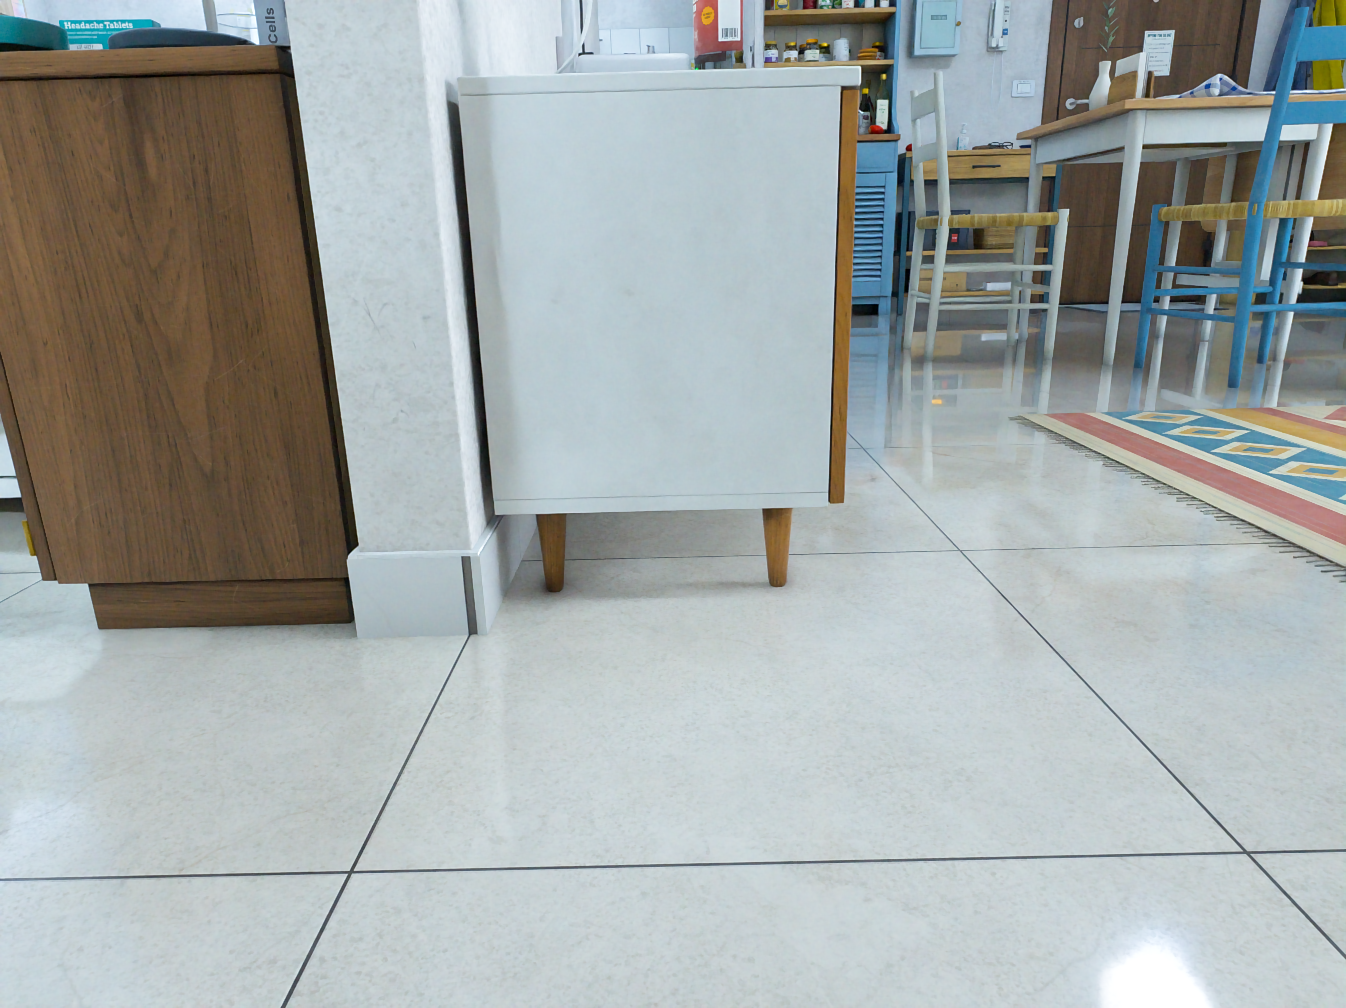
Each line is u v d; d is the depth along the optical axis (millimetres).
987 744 719
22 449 912
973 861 585
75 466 915
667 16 4494
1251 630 910
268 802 667
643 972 503
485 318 925
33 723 789
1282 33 4432
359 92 797
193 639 953
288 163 829
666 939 527
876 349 3243
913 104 2914
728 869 584
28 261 855
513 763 710
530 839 618
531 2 1448
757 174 884
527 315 925
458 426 889
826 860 590
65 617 1020
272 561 947
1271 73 4482
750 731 747
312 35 783
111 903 568
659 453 969
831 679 831
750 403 953
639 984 495
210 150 825
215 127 819
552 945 524
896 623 948
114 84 809
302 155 852
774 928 533
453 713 788
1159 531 1214
